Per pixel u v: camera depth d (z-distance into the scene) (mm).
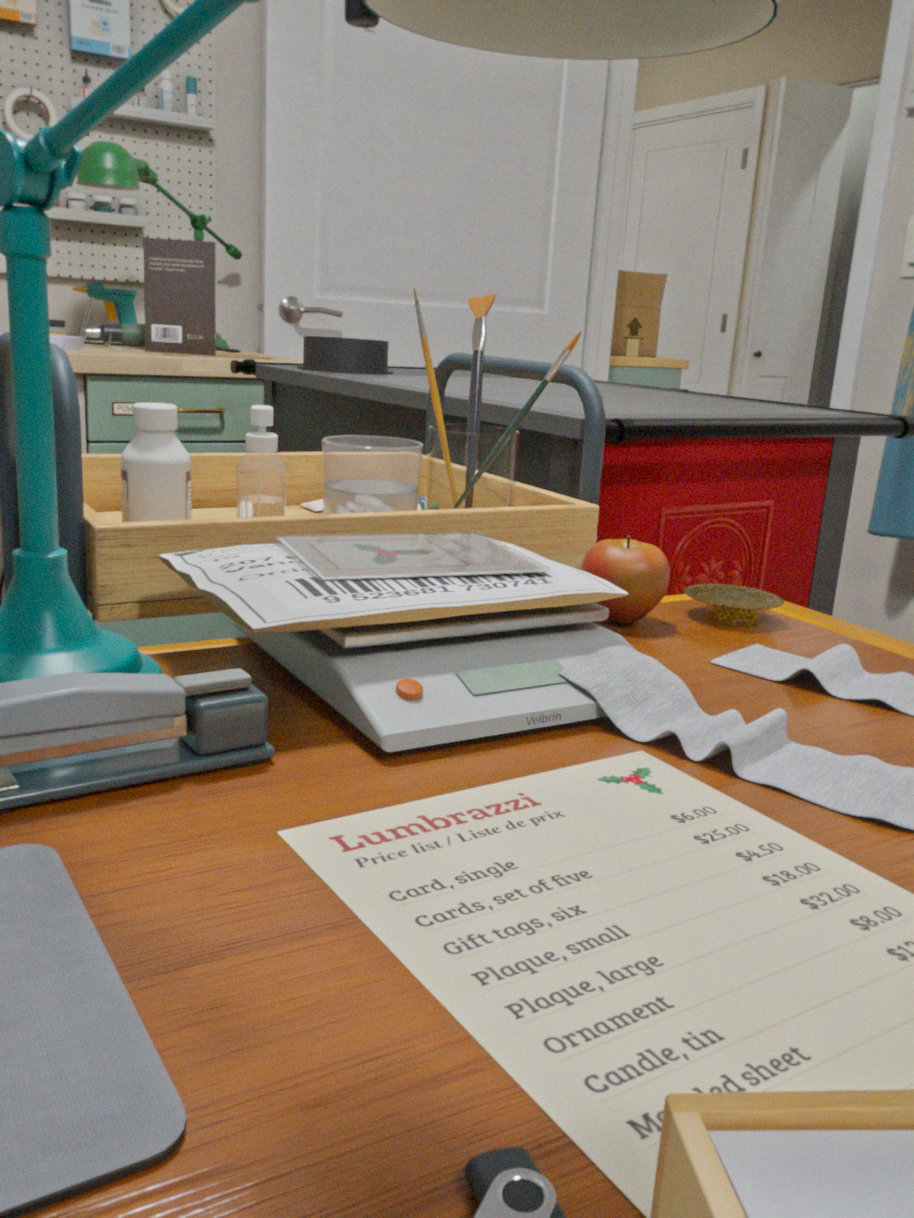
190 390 2078
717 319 5339
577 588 658
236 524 755
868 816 514
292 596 584
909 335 1940
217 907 408
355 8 360
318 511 1109
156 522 731
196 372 2063
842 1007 370
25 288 523
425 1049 336
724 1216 163
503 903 422
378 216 2640
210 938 388
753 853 476
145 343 2127
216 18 411
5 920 385
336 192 2576
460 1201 280
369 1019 349
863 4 4470
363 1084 319
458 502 945
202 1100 309
